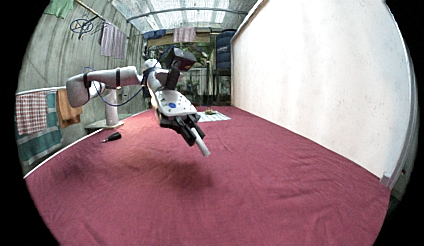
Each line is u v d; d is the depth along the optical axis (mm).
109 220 79
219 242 93
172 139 453
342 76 222
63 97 381
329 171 189
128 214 109
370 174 89
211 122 726
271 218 124
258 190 193
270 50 649
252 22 800
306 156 285
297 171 228
